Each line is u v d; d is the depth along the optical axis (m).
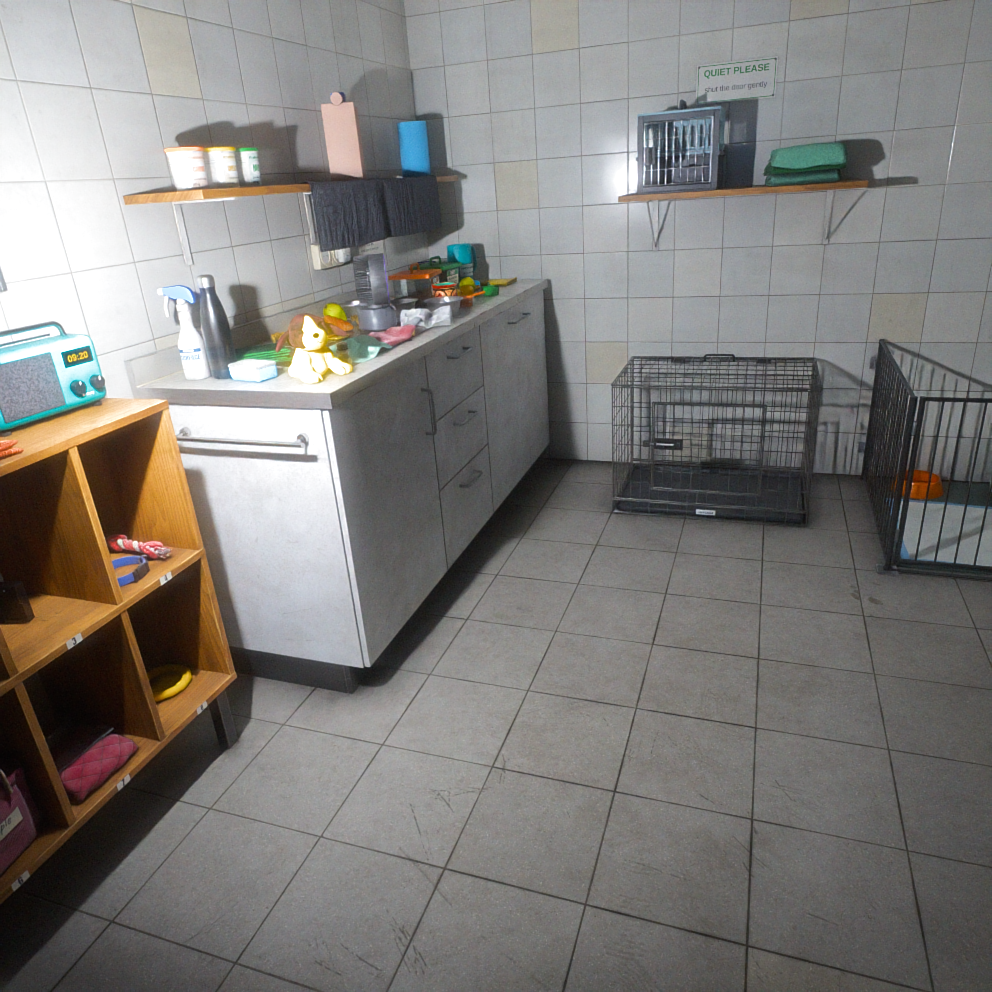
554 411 3.681
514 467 3.185
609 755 1.841
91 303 1.808
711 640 2.255
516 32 3.071
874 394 3.132
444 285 2.678
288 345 2.315
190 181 1.864
